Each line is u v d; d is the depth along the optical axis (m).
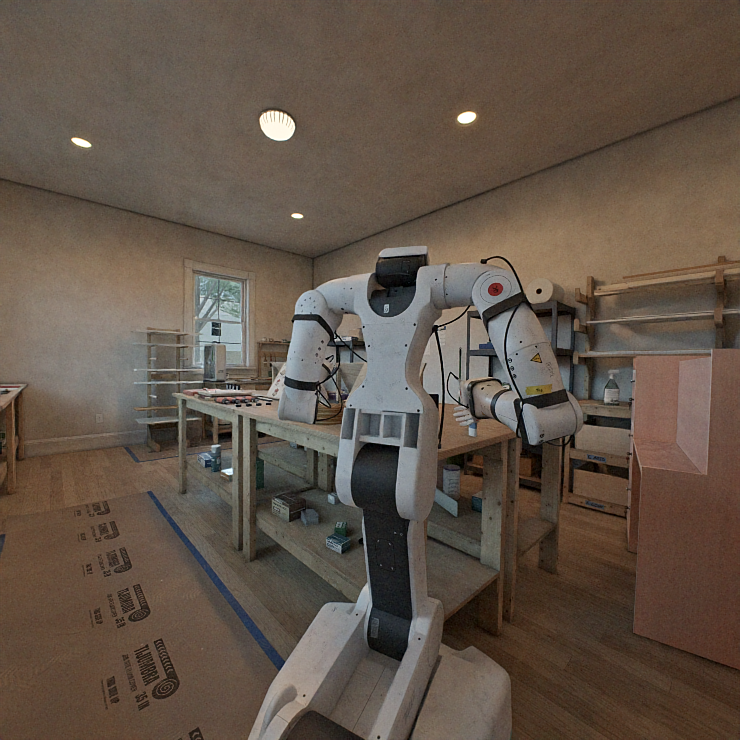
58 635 1.378
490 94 2.526
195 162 3.443
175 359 4.992
